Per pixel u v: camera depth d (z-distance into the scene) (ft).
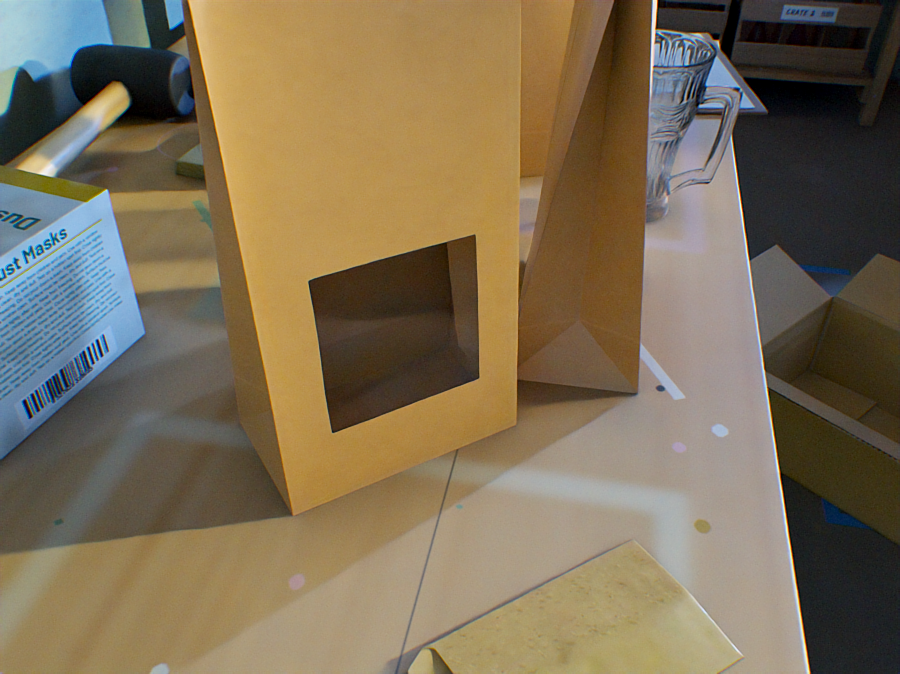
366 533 1.338
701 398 1.603
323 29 1.058
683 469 1.457
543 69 2.177
